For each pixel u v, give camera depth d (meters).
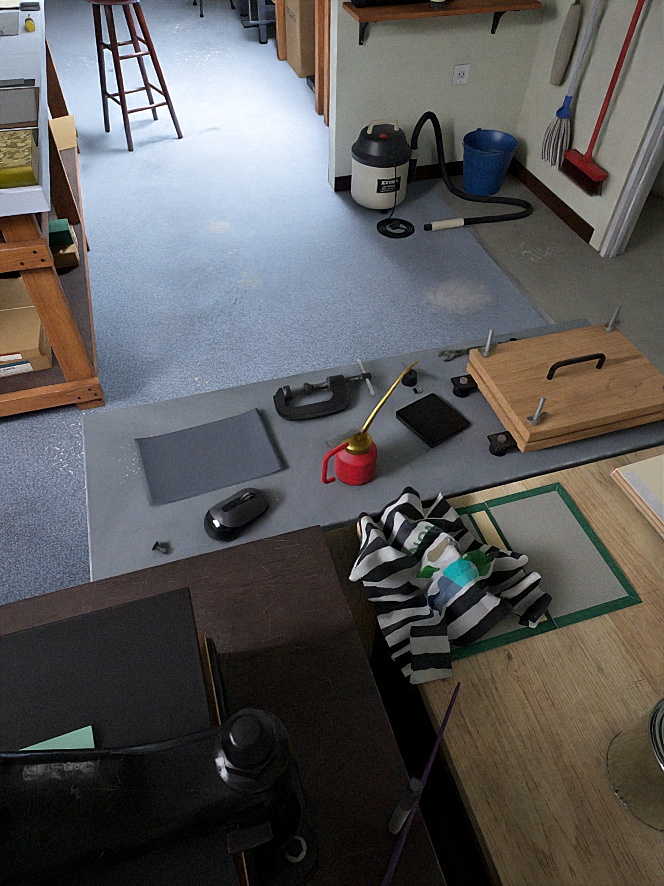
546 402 1.030
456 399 1.130
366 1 2.549
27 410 2.022
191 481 0.991
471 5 2.617
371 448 0.964
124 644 0.578
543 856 0.667
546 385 1.057
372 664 1.281
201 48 4.654
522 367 1.087
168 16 5.152
